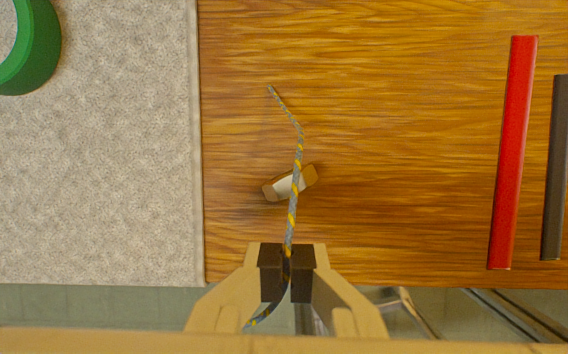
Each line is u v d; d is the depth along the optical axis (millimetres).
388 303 961
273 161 206
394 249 212
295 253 93
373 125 200
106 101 199
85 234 213
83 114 201
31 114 202
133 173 206
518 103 194
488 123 198
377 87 197
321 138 203
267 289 90
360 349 51
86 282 218
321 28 193
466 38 191
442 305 1100
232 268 217
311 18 192
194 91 197
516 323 385
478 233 208
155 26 192
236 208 211
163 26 192
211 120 203
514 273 212
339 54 195
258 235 213
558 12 187
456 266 212
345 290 75
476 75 194
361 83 197
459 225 208
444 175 203
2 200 211
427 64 194
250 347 51
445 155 202
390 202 207
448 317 1106
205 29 195
